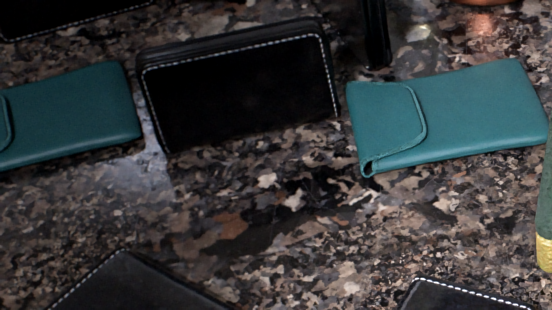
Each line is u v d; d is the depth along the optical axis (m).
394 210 0.629
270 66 0.639
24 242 0.624
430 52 0.719
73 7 0.742
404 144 0.645
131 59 0.726
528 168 0.646
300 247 0.613
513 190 0.635
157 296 0.573
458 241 0.612
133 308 0.568
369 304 0.585
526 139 0.651
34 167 0.663
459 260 0.603
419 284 0.572
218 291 0.595
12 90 0.696
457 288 0.570
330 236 0.618
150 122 0.686
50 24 0.744
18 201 0.645
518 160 0.651
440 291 0.568
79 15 0.747
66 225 0.631
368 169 0.647
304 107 0.664
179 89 0.633
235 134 0.664
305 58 0.642
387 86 0.680
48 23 0.743
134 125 0.673
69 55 0.732
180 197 0.642
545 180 0.593
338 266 0.603
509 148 0.654
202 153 0.666
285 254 0.610
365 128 0.655
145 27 0.748
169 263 0.609
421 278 0.576
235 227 0.625
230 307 0.570
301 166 0.655
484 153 0.656
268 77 0.643
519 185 0.638
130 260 0.591
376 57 0.698
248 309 0.586
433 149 0.647
